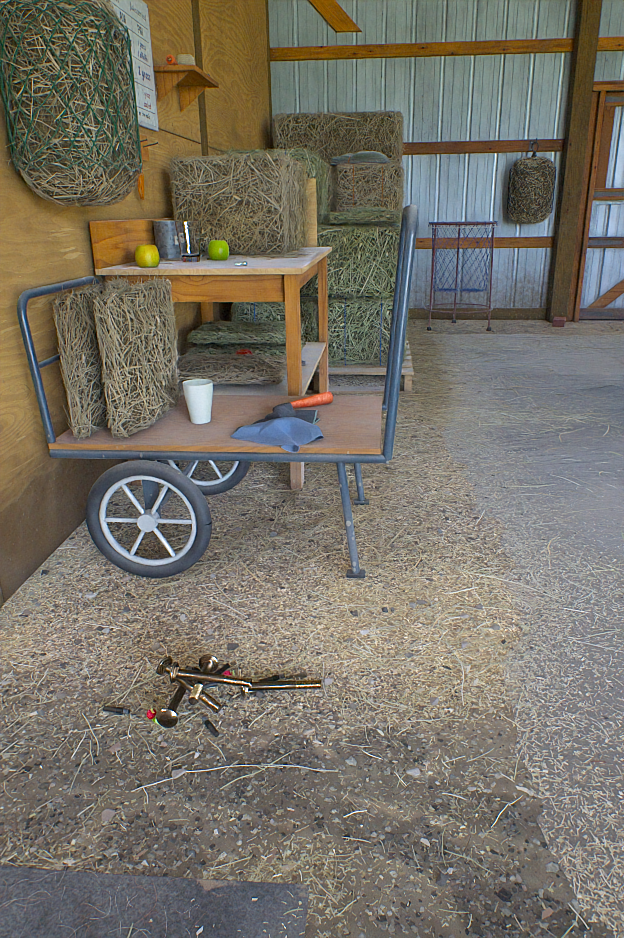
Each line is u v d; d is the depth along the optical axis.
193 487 1.693
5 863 1.015
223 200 2.603
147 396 1.789
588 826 1.064
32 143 1.579
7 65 1.535
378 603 1.678
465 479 2.441
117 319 1.639
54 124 1.558
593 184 5.356
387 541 1.982
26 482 1.778
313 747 1.230
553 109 5.353
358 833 1.058
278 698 1.356
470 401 3.408
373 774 1.170
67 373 1.682
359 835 1.055
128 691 1.377
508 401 3.414
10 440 1.698
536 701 1.335
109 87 1.604
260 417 1.919
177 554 1.769
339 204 4.454
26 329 1.626
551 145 5.407
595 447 2.747
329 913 0.937
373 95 5.424
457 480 2.432
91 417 1.772
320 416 1.921
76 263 2.045
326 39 5.323
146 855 1.026
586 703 1.328
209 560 1.895
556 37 5.185
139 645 1.526
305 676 1.416
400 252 1.945
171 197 2.942
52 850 1.035
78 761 1.205
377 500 2.272
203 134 3.438
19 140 1.577
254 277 2.143
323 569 1.840
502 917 0.931
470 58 5.283
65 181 1.614
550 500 2.257
